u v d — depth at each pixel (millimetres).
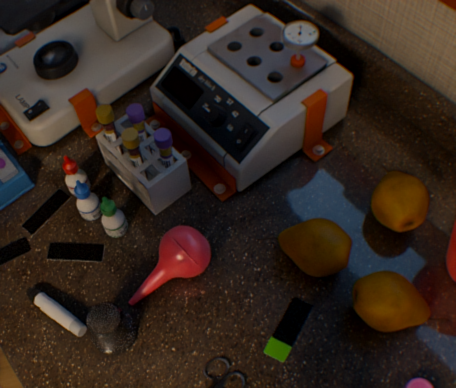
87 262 688
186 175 672
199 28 835
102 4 740
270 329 594
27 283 694
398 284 522
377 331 564
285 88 627
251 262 636
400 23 605
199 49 695
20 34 930
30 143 792
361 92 709
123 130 692
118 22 757
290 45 599
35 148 796
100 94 763
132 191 721
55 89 770
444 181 622
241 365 583
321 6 711
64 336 648
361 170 656
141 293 636
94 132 779
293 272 618
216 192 685
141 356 615
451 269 555
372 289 529
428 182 627
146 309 640
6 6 657
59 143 790
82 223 716
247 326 602
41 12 635
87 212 694
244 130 630
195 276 644
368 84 698
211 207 682
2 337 667
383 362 547
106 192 730
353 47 679
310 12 721
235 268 637
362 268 599
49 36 829
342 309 584
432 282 572
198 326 615
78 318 655
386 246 604
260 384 569
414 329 554
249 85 649
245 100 640
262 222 656
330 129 694
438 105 608
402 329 558
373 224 620
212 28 705
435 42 575
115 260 679
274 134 618
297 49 598
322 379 556
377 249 605
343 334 571
